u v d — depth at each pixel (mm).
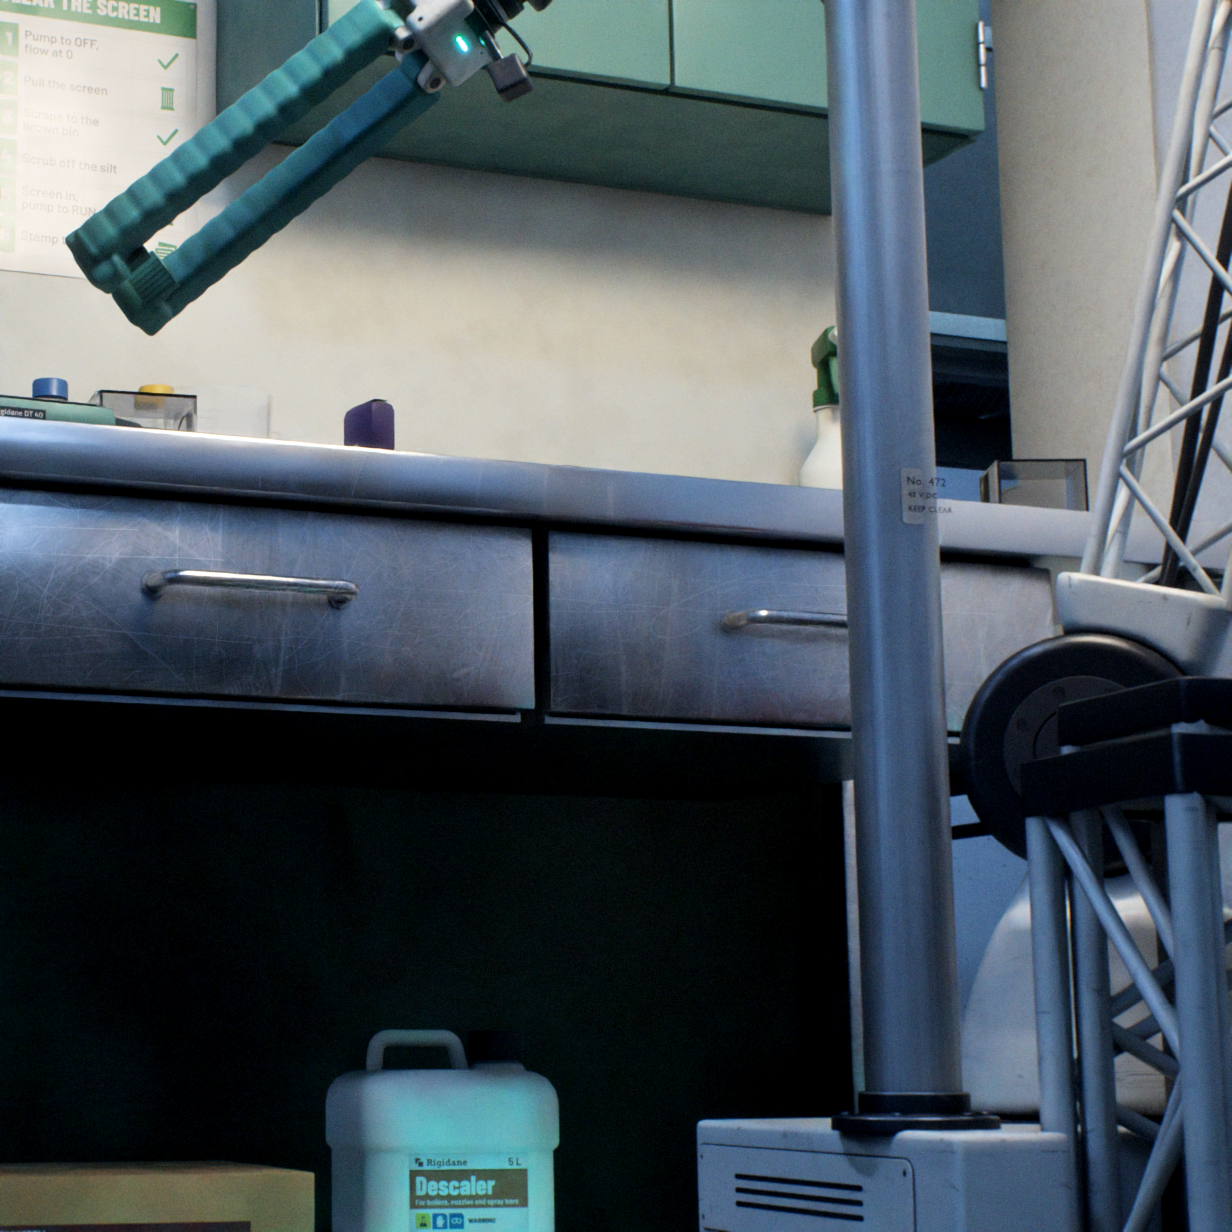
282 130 1901
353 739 2107
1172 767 1324
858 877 1497
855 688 1509
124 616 1879
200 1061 2533
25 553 1860
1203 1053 1298
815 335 2872
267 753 2204
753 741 2121
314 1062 2574
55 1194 1946
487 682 1973
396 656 1950
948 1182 1377
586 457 2745
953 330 4816
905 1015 1460
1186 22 2753
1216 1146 1289
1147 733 1388
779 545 2107
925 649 1497
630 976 2713
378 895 2628
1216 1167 1287
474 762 2271
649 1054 2706
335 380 2656
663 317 2807
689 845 2763
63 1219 1945
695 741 2121
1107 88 2865
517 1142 2193
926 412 1527
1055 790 1424
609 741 2121
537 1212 2192
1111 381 2826
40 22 2603
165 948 2539
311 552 1939
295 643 1923
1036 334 2951
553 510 1993
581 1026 2684
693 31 2540
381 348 2680
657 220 2824
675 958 2735
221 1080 2538
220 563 1912
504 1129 2192
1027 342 2965
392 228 2707
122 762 2271
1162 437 2745
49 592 1862
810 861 2812
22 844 2506
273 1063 2559
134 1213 1961
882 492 1512
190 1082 2526
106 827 2538
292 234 2665
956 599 2137
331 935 2603
